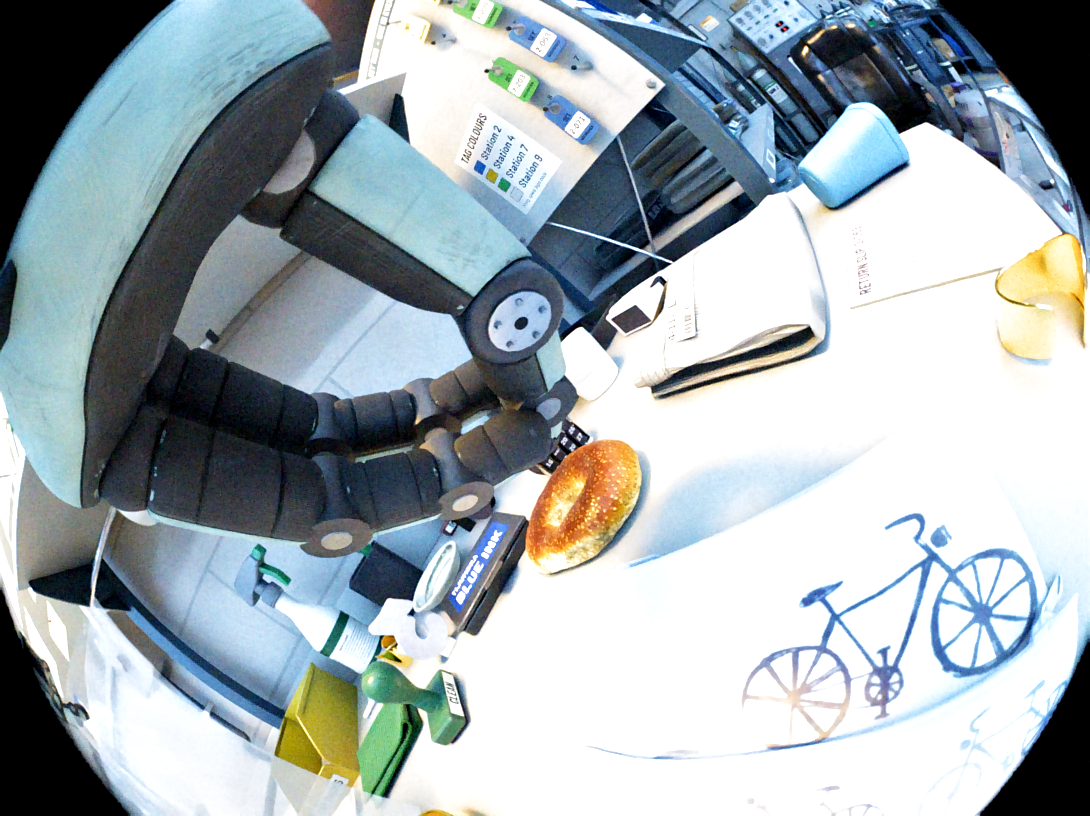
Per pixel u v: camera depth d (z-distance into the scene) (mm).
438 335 607
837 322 147
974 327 67
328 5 244
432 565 400
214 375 63
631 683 110
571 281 774
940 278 88
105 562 204
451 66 344
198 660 271
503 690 177
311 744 290
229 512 54
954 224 80
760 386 177
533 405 110
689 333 216
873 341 120
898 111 504
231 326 417
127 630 194
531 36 261
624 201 933
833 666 63
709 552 126
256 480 61
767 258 168
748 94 2315
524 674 176
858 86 564
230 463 56
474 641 243
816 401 136
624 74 291
